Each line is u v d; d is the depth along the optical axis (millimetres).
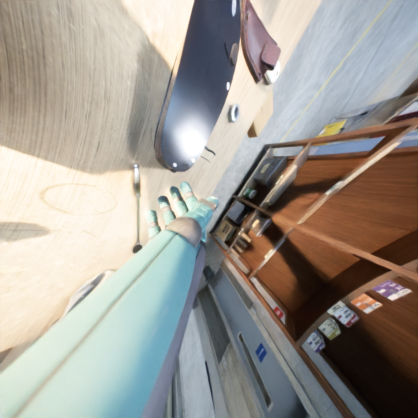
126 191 213
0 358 259
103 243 242
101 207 206
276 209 1427
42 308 254
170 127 135
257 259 1438
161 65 172
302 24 280
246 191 1544
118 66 155
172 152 150
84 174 176
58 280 239
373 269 824
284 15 250
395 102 2100
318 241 1123
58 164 163
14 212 171
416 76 3513
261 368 2387
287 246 1258
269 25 240
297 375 2033
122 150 183
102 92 155
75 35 140
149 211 114
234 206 1615
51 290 244
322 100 1751
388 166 1045
